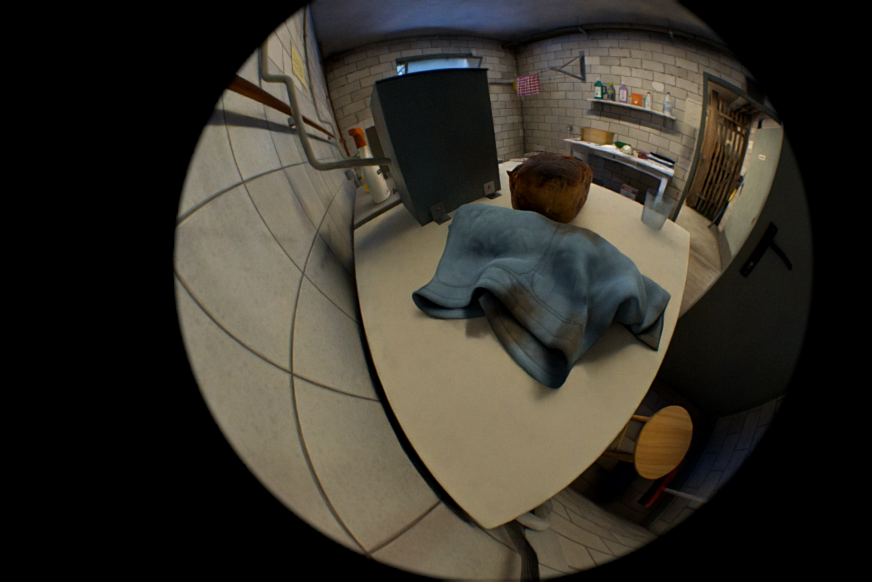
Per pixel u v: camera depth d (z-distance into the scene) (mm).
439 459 85
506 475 74
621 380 115
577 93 1415
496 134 2236
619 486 275
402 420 110
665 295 140
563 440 91
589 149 1421
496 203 351
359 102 988
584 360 137
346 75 681
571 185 225
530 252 217
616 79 944
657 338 127
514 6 431
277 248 108
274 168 107
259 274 69
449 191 320
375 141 571
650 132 1089
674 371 562
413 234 311
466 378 140
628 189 1521
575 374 130
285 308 94
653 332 133
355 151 1291
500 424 109
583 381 124
